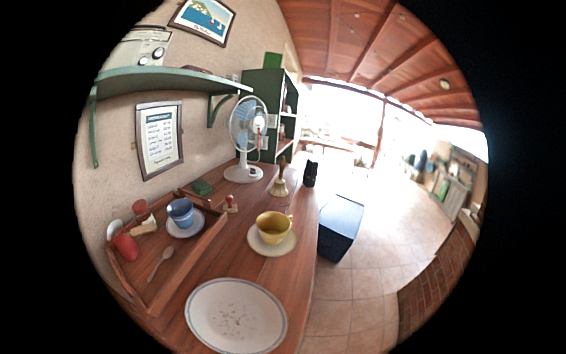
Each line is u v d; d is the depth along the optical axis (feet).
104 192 0.437
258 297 0.633
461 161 3.261
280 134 4.670
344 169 10.694
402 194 7.355
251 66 2.719
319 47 5.414
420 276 1.172
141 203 0.778
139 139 0.854
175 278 0.534
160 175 1.311
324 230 3.188
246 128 1.993
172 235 0.885
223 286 0.655
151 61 0.423
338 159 13.353
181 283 0.573
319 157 13.050
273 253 1.010
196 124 1.793
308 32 4.097
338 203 4.207
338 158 13.729
